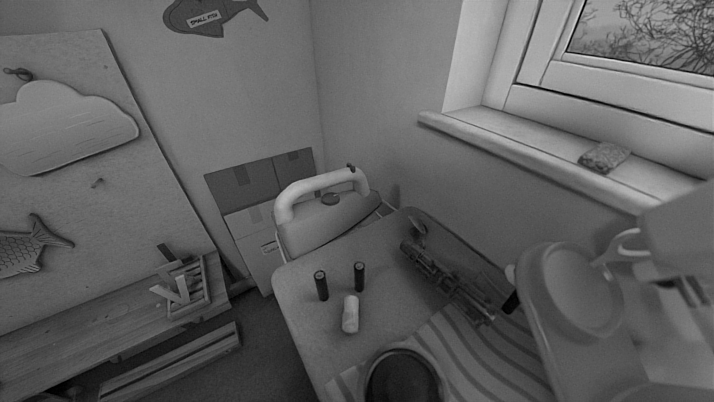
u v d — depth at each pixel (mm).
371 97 670
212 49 689
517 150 352
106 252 755
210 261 978
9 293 618
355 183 504
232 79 765
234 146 883
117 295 818
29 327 683
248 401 885
